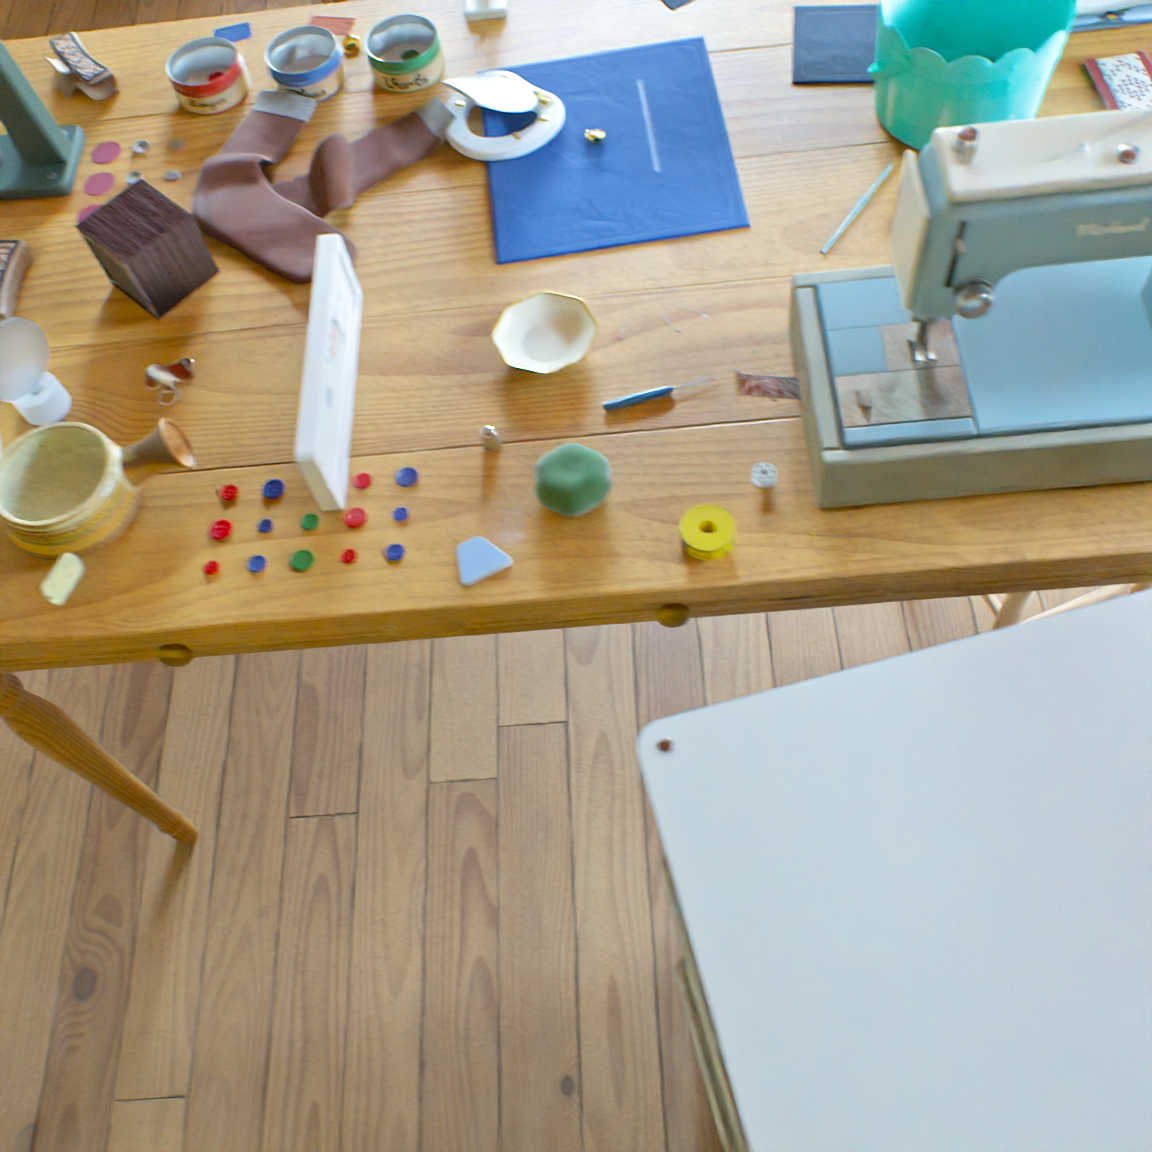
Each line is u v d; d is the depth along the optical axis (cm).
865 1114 69.8
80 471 112.2
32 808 179.9
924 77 113.8
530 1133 151.5
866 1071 70.9
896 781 79.2
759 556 101.4
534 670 182.5
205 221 125.7
